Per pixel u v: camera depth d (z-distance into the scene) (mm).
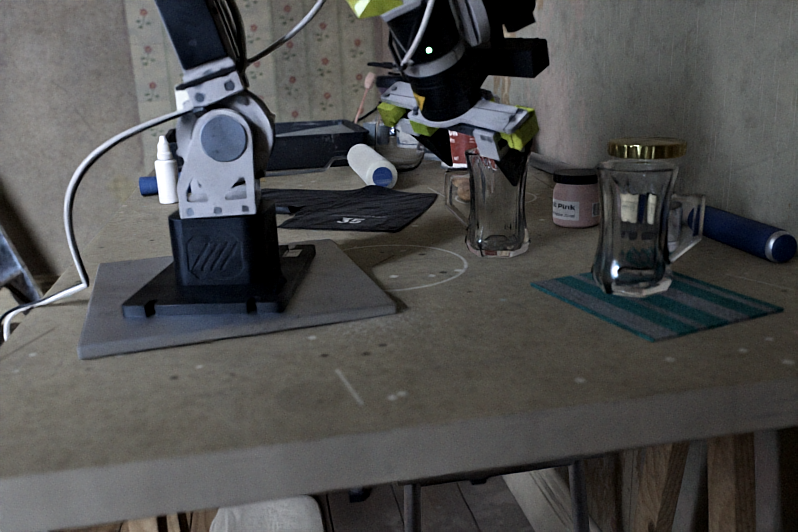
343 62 2997
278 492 412
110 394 470
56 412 448
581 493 1102
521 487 1643
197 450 399
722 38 845
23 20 2733
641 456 1124
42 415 445
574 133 1260
